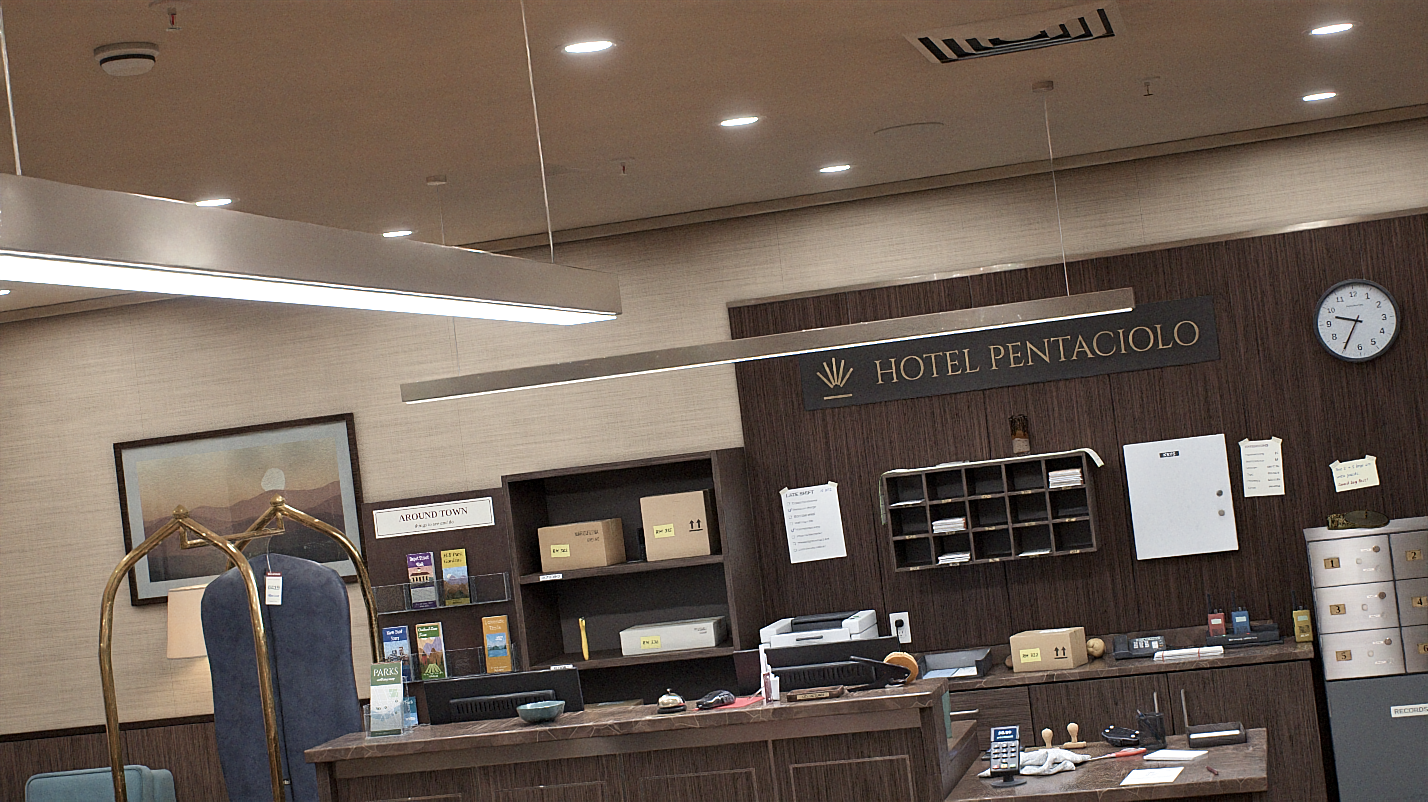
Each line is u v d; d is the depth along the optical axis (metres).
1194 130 8.143
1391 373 8.223
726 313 8.819
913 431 8.632
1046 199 8.525
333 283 2.517
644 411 8.900
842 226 8.708
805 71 5.770
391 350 9.144
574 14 4.680
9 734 9.553
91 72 4.684
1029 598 8.536
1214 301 8.366
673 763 6.490
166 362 9.376
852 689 6.469
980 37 5.518
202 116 5.366
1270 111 7.848
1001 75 6.246
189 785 9.364
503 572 8.999
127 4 4.103
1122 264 8.442
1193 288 8.383
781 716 6.333
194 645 8.942
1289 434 8.308
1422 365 8.197
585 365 6.775
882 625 8.668
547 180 7.337
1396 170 8.231
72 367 9.476
